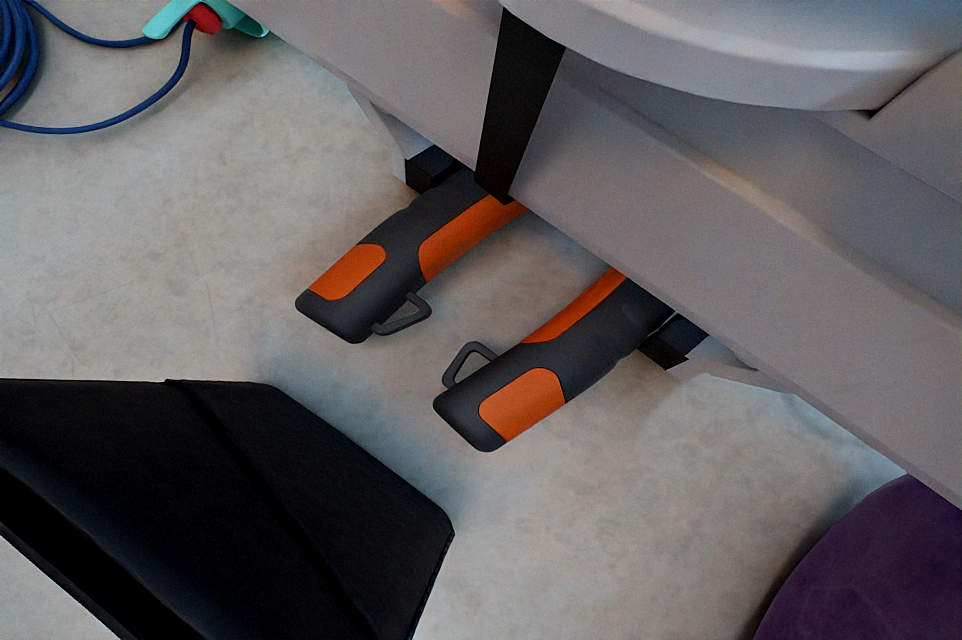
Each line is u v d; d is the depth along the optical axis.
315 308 0.139
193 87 0.185
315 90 0.182
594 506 0.156
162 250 0.176
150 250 0.176
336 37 0.107
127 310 0.173
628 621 0.150
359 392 0.165
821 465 0.154
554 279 0.167
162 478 0.079
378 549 0.101
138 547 0.064
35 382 0.084
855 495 0.152
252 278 0.173
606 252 0.104
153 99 0.180
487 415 0.132
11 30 0.180
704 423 0.157
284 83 0.183
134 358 0.171
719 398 0.158
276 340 0.169
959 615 0.103
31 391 0.080
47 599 0.160
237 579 0.069
